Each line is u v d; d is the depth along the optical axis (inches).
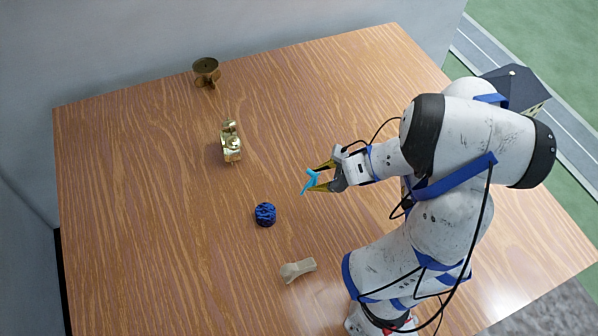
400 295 28.94
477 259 45.07
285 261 44.28
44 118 61.60
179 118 56.25
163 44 61.04
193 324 39.79
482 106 20.26
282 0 63.91
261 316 40.59
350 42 67.90
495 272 44.15
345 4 69.83
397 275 26.60
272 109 57.87
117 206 47.51
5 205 64.35
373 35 69.38
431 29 84.51
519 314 76.35
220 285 42.36
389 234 28.15
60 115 55.94
